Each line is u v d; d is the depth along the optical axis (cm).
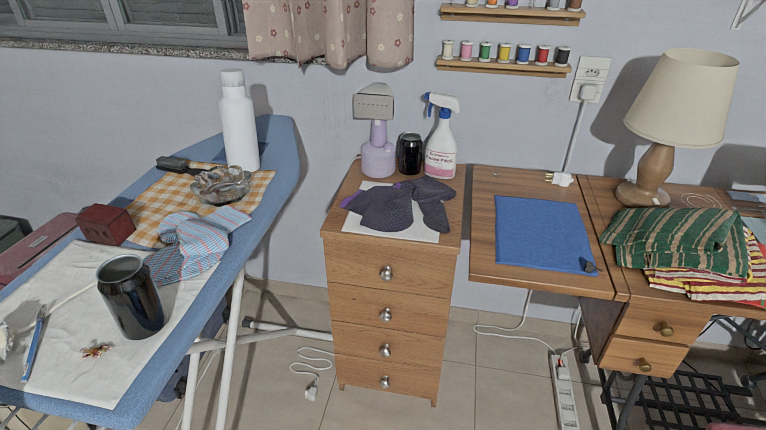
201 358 158.6
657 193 106.1
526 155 128.5
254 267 180.2
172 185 96.2
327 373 154.4
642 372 96.6
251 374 153.9
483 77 117.9
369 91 110.0
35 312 66.2
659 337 89.7
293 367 156.3
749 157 116.3
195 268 73.6
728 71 83.8
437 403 145.1
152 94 141.3
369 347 129.0
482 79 118.3
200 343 99.1
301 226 162.0
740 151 115.8
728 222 85.6
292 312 177.3
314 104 132.2
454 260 103.3
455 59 113.2
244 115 93.0
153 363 59.1
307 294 182.2
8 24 142.5
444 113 114.7
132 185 96.4
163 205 89.9
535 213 104.5
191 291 69.9
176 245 77.1
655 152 100.2
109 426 53.4
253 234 82.4
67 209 182.1
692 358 159.2
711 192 112.5
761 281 79.0
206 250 75.2
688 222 87.8
